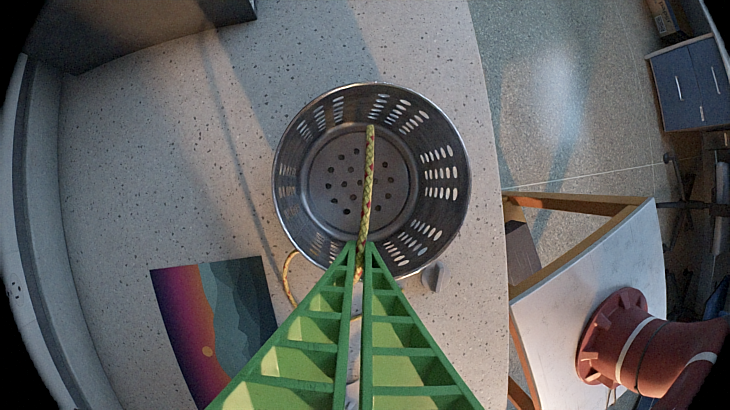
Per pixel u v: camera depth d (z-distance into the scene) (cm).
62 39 18.6
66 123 27.8
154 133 29.6
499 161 128.2
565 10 131.3
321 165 31.4
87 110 28.2
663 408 18.0
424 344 10.4
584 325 47.7
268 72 30.8
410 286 32.9
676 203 130.5
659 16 133.1
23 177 20.8
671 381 26.6
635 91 137.4
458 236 33.3
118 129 29.0
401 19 32.1
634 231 48.5
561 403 48.0
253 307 31.1
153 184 29.7
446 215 23.0
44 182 24.6
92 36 21.6
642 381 33.1
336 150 31.5
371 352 9.6
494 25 126.9
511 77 128.1
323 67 31.4
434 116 21.1
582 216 133.8
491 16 126.6
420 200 31.4
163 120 29.6
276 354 9.6
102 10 18.6
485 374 34.3
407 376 10.1
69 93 27.7
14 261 14.9
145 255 29.7
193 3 23.9
